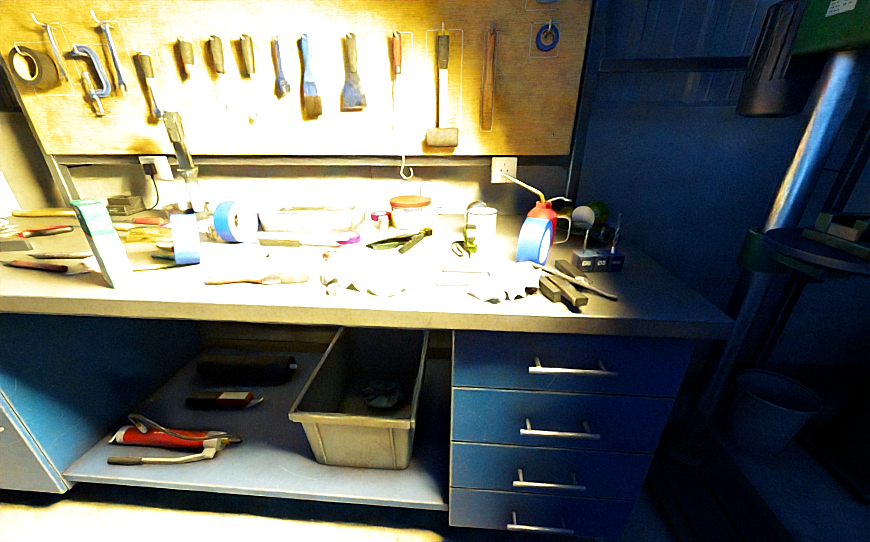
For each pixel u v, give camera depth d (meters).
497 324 0.661
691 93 1.230
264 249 0.975
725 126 1.264
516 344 0.724
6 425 0.977
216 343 1.883
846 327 1.556
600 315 0.640
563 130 1.152
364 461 1.087
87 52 1.134
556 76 1.090
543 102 1.123
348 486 1.049
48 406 1.053
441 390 1.418
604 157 1.341
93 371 1.179
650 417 0.777
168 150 1.288
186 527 1.129
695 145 1.298
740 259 1.006
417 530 1.117
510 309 0.662
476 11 1.036
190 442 1.144
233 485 1.054
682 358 0.706
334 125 1.204
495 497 0.937
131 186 1.548
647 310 0.656
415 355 1.447
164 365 1.462
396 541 1.088
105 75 1.165
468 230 0.930
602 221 1.142
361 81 1.105
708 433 1.398
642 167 1.345
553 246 0.985
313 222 1.072
